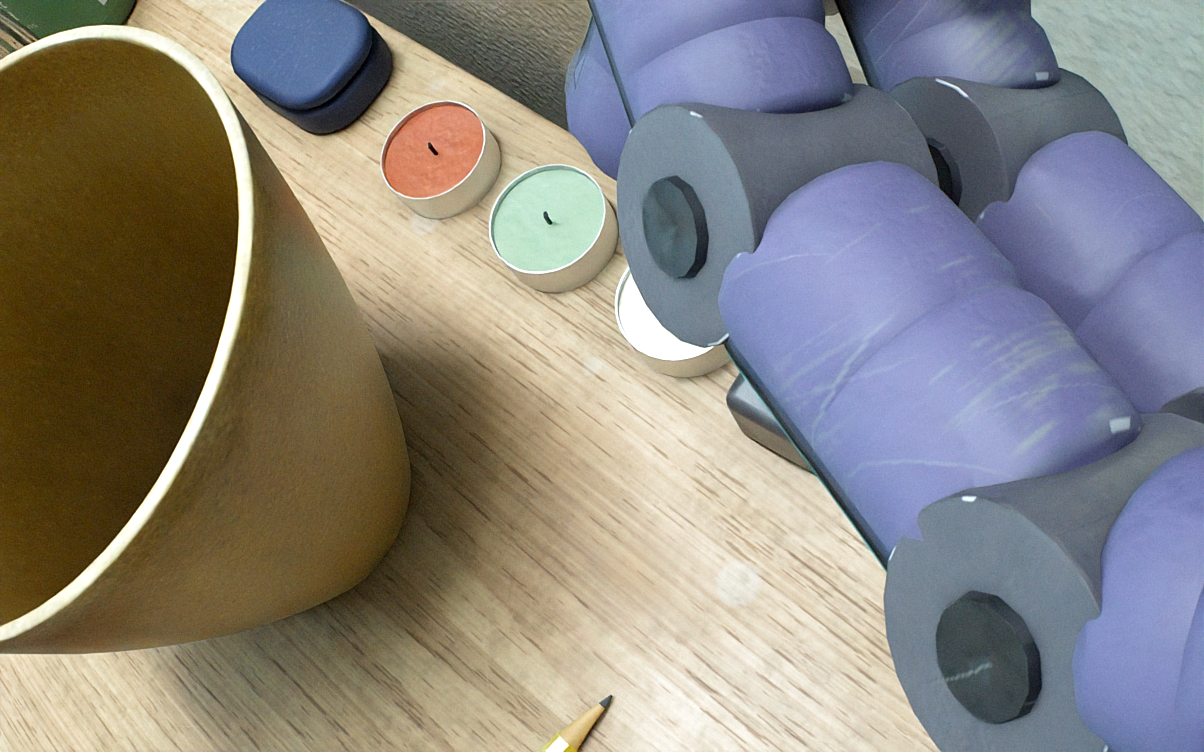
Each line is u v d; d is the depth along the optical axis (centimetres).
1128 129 19.5
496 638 34.5
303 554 27.6
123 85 27.1
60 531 32.2
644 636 33.4
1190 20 15.6
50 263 31.8
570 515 35.1
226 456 21.9
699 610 33.2
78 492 33.6
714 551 33.6
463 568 35.5
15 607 27.7
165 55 24.3
